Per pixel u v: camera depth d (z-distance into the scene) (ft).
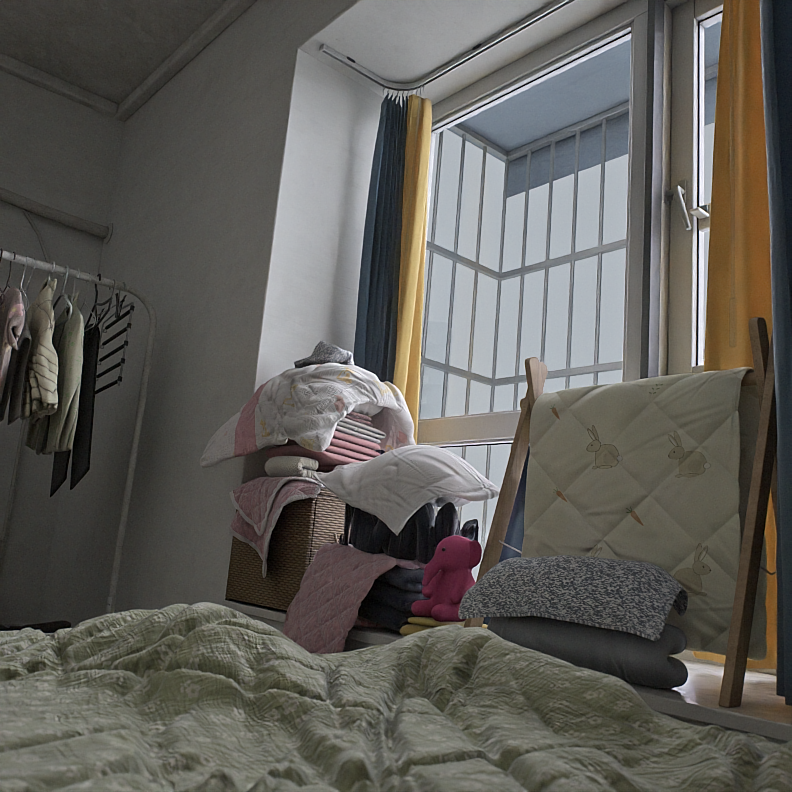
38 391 6.924
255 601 6.383
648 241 5.955
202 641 2.693
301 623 5.427
